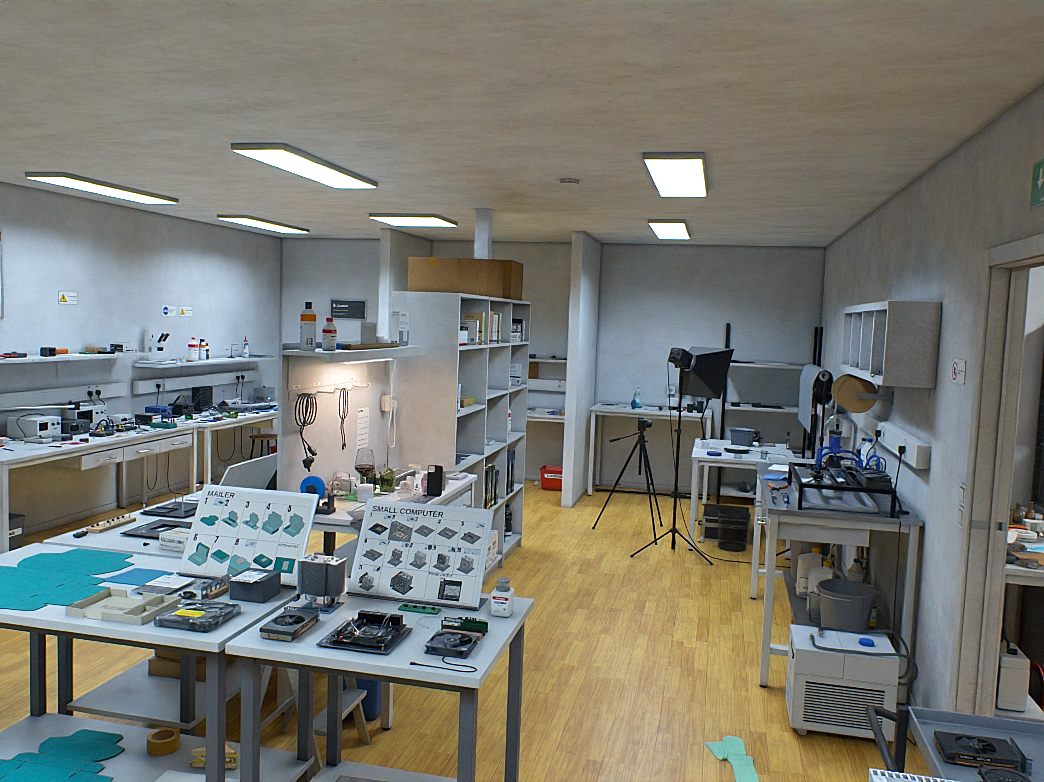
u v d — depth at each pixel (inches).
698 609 208.15
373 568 109.02
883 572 189.92
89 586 108.08
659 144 154.24
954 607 134.15
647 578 231.85
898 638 171.65
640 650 180.72
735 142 150.17
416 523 110.46
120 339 285.80
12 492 245.19
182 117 146.78
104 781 109.32
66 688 130.41
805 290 336.40
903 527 156.81
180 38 103.40
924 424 160.06
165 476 313.26
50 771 111.17
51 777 109.78
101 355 261.97
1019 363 125.07
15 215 240.90
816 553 192.61
